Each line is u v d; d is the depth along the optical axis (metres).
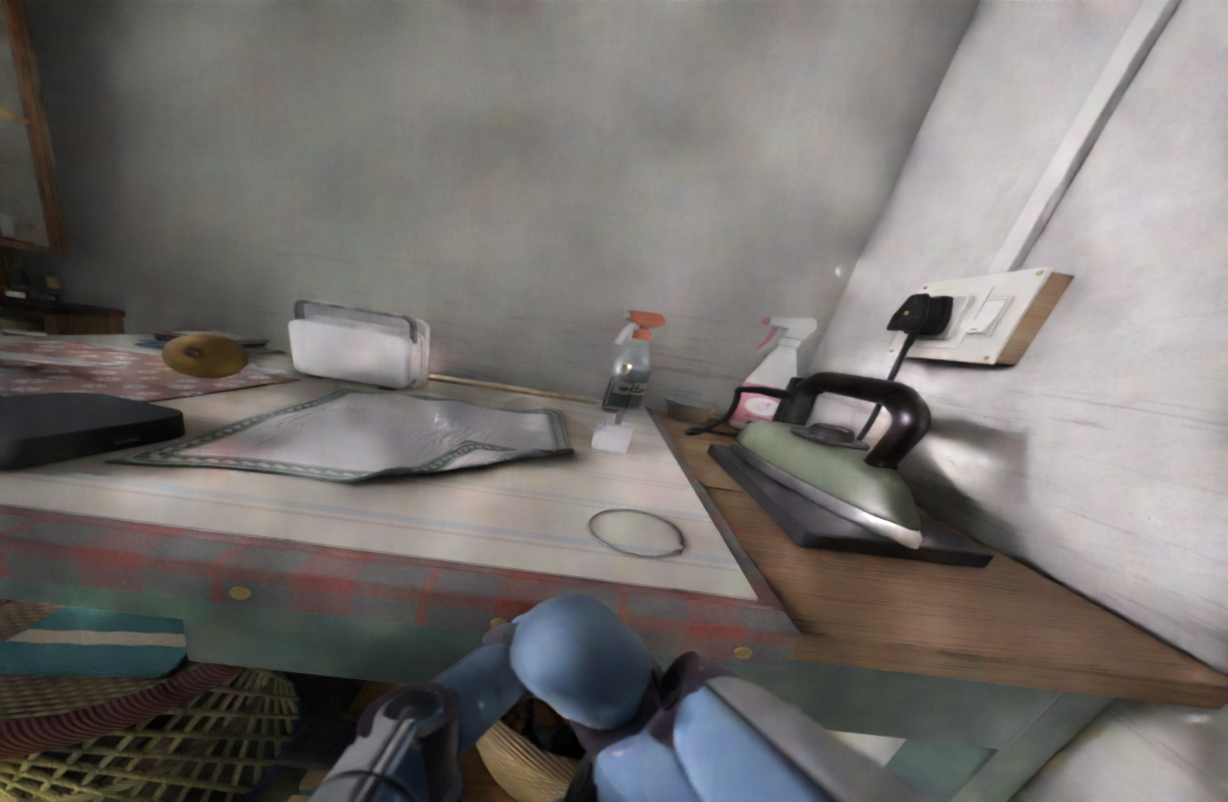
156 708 0.417
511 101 0.612
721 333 0.736
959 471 0.419
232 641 0.229
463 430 0.413
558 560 0.215
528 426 0.467
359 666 0.236
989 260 0.449
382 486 0.267
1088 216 0.363
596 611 0.072
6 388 0.330
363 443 0.335
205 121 0.622
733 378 0.766
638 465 0.394
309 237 0.680
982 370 0.423
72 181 0.651
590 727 0.071
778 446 0.406
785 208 0.663
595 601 0.075
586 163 0.641
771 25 0.579
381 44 0.588
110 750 0.432
